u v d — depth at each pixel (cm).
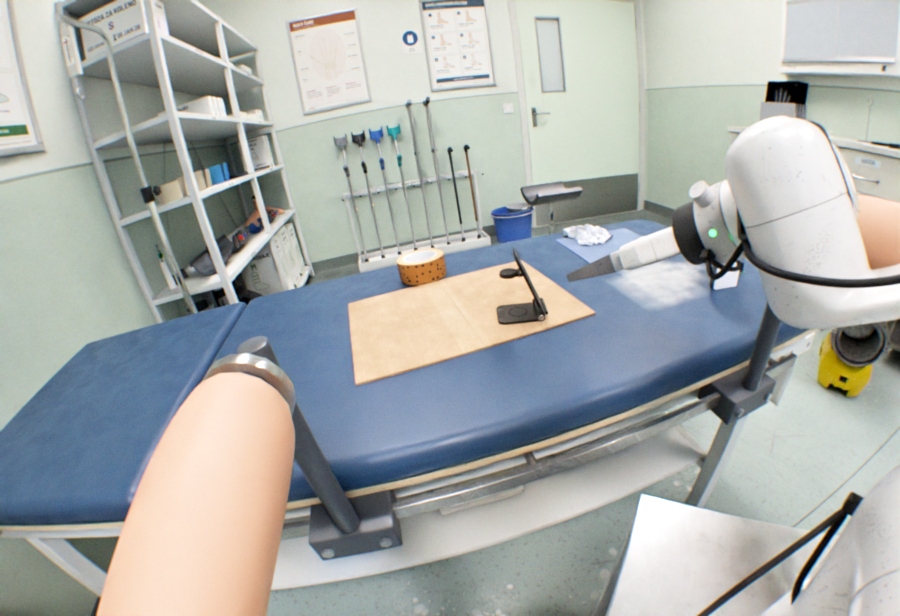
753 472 91.7
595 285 71.9
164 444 15.4
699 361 47.8
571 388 46.9
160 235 108.5
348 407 49.2
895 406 91.6
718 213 27.2
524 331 59.9
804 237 16.6
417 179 291.8
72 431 47.3
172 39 101.3
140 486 13.6
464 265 90.3
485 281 79.3
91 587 45.9
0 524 31.5
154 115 145.7
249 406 19.0
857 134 135.2
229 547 12.2
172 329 81.3
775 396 80.7
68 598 54.1
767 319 42.8
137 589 8.9
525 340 58.3
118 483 37.4
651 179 334.5
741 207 20.3
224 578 11.0
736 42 191.7
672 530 36.9
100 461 41.0
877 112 119.4
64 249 86.1
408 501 42.9
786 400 112.3
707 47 217.4
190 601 9.4
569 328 59.5
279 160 254.5
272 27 214.9
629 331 56.2
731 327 52.4
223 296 172.3
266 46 220.2
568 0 250.7
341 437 44.2
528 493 78.9
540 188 135.1
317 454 33.0
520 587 78.8
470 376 52.2
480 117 282.6
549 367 51.5
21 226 68.2
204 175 151.6
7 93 58.3
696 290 64.5
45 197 78.0
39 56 68.6
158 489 12.7
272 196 270.9
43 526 34.5
